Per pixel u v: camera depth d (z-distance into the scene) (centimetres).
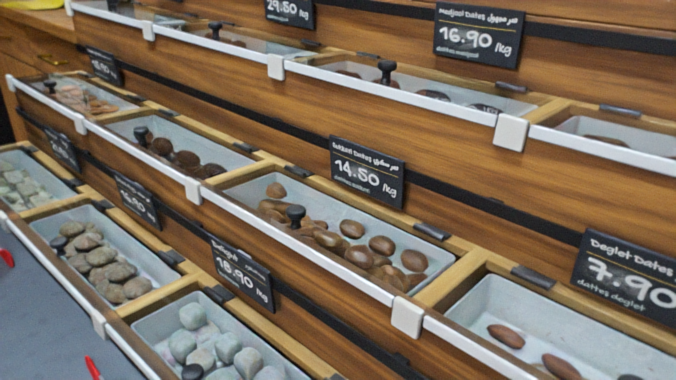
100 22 101.7
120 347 60.5
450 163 54.5
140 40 92.9
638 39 50.6
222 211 62.7
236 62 75.0
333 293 52.1
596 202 45.1
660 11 49.7
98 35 104.3
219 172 73.3
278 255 57.1
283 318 60.9
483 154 51.4
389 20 71.4
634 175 42.3
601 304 47.1
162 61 89.9
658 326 44.8
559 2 55.5
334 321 51.6
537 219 48.3
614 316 45.7
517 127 47.1
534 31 57.1
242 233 61.1
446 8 62.8
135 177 78.1
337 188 66.7
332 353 55.9
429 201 58.2
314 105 66.3
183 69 85.9
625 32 52.2
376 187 61.4
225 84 78.8
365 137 61.9
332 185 67.5
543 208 48.8
